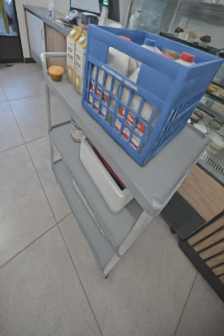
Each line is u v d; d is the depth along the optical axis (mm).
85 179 741
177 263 970
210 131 926
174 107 322
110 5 1537
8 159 1276
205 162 756
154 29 3103
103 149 431
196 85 368
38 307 722
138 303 801
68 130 981
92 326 713
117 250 534
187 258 1003
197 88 396
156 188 383
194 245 942
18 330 663
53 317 709
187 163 477
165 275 912
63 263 858
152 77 312
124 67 418
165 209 1032
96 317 736
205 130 867
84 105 565
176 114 395
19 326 672
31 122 1675
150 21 3128
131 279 867
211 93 883
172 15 3130
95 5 3274
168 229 1117
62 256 880
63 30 1519
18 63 2790
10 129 1533
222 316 830
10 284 758
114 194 581
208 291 897
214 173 735
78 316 727
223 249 790
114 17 1601
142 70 326
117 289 824
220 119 1100
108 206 657
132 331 726
